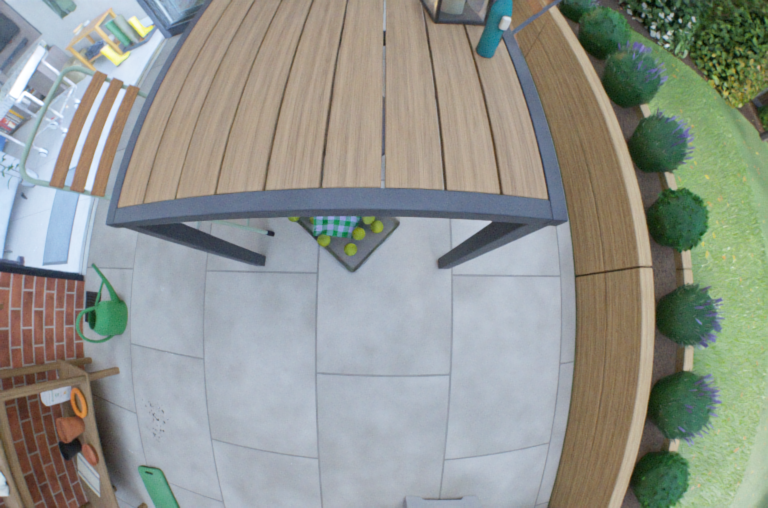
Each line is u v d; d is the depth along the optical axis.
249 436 0.977
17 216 1.160
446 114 0.362
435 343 1.036
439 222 1.101
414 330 1.043
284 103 0.367
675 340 0.585
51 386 0.554
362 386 1.014
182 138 0.363
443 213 0.348
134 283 1.069
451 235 1.095
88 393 0.755
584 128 0.899
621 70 0.662
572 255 1.083
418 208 0.341
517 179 0.348
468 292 1.062
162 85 0.386
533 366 1.017
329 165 0.350
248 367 1.021
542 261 1.078
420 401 1.004
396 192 0.344
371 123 0.359
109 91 0.427
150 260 1.085
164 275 1.074
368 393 1.010
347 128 0.358
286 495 0.935
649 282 0.664
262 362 1.025
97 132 0.423
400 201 0.342
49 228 1.121
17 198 1.191
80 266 1.079
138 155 0.361
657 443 0.613
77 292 1.003
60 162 0.340
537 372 1.013
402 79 0.372
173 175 0.353
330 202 0.342
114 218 0.346
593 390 0.849
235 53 0.390
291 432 0.984
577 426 0.895
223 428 0.979
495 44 0.346
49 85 1.133
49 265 1.085
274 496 0.933
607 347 0.812
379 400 1.006
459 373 1.018
